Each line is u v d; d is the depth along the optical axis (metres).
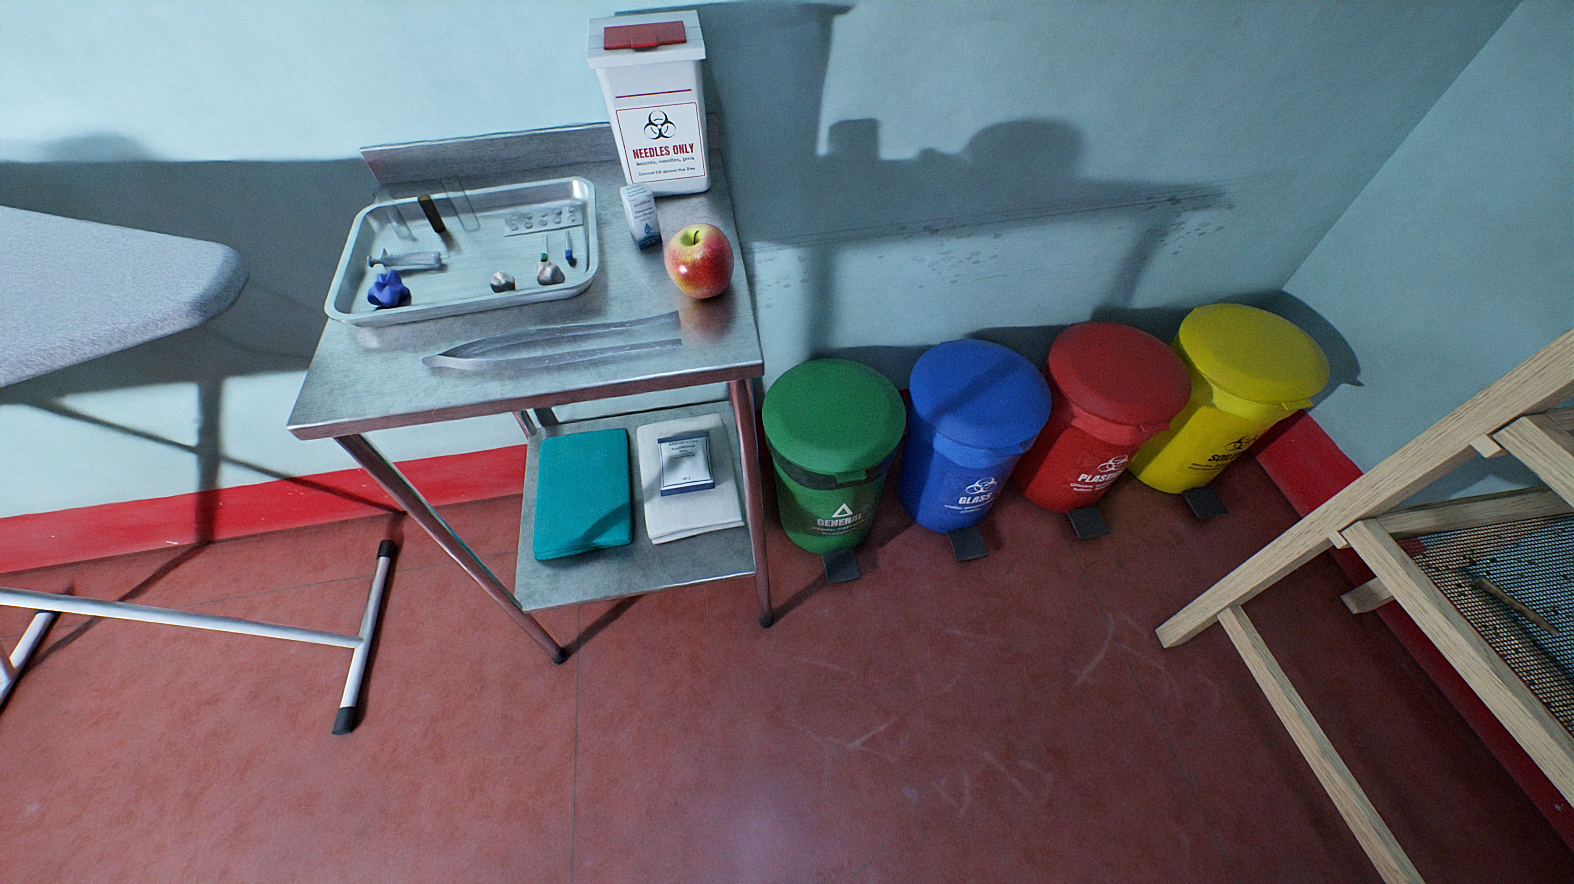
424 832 1.069
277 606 1.315
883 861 1.034
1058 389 1.183
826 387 1.151
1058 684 1.198
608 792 1.100
